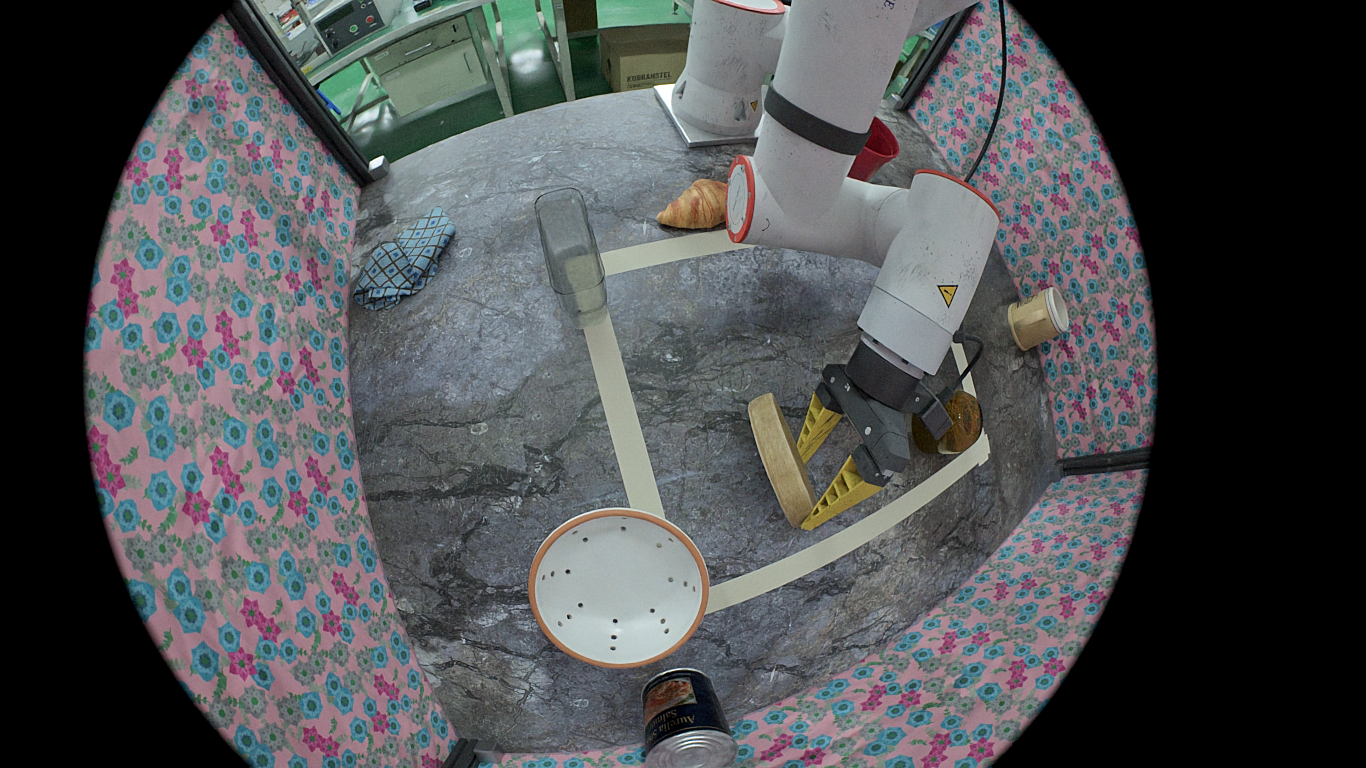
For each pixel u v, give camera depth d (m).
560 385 0.385
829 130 0.169
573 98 1.363
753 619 0.324
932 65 0.355
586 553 0.335
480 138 0.472
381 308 0.406
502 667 0.313
